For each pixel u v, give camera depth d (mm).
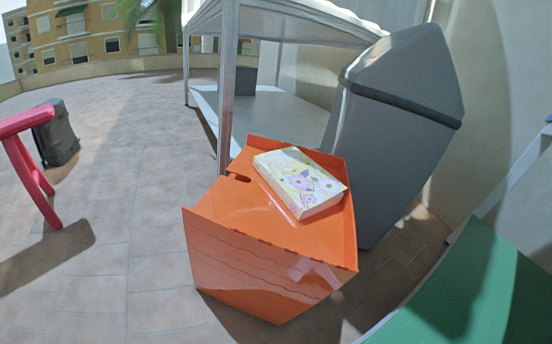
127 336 371
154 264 594
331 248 271
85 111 2053
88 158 1149
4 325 268
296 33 1251
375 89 377
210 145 1356
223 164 805
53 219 628
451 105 273
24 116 502
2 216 620
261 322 436
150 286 521
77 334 336
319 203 324
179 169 1095
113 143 1341
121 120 1755
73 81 4903
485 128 433
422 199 823
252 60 6326
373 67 359
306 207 319
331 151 546
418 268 488
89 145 1305
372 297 446
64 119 1064
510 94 304
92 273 522
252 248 271
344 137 482
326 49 1521
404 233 659
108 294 471
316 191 349
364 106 414
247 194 390
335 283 225
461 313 179
